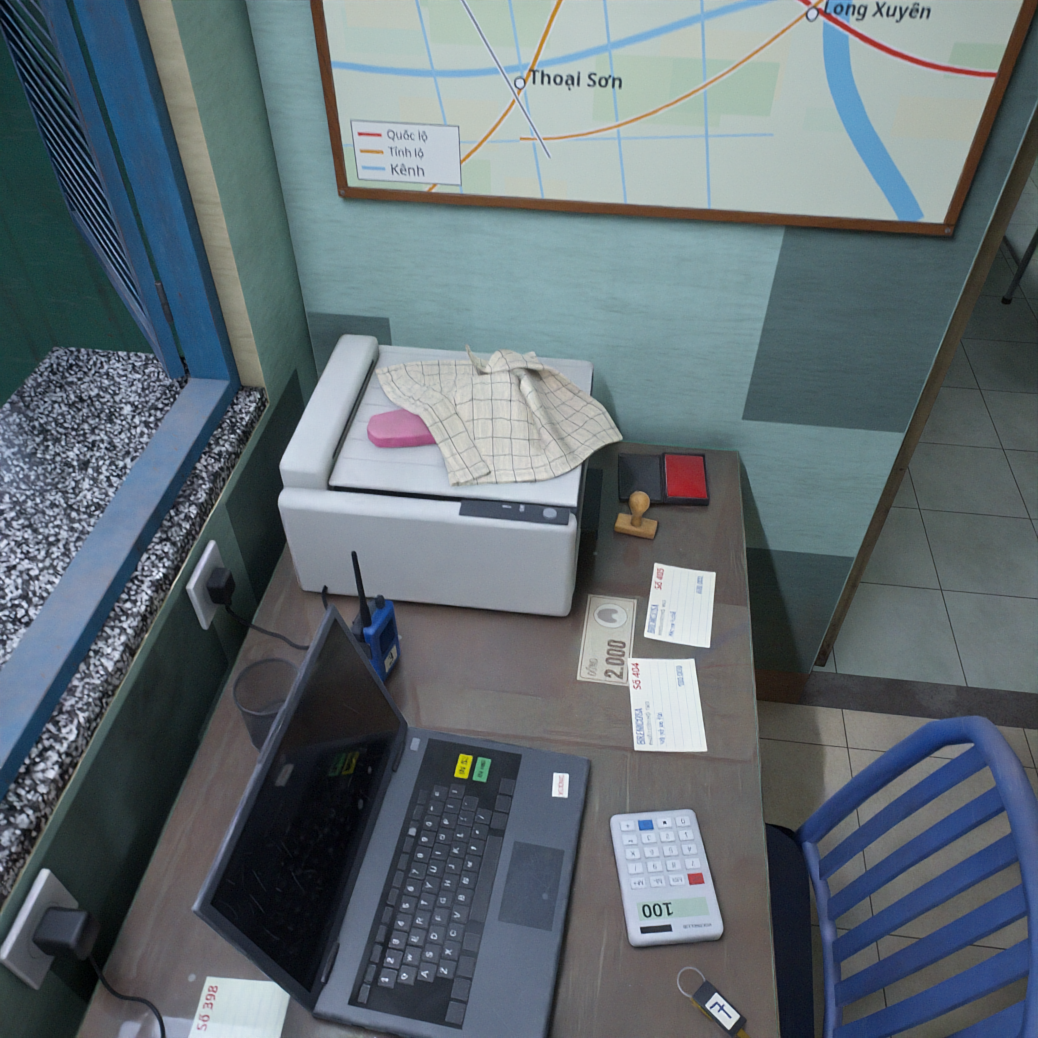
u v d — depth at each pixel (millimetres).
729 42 1091
